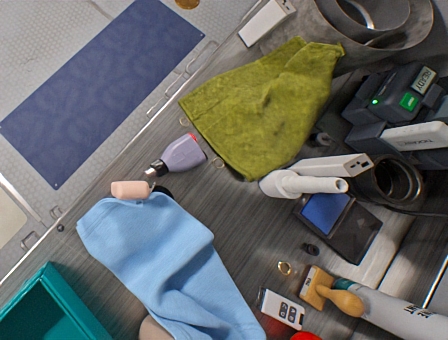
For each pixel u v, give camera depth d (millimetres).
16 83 1470
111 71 1493
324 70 414
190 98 489
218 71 511
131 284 387
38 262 411
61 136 1379
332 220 419
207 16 1610
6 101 1438
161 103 1441
